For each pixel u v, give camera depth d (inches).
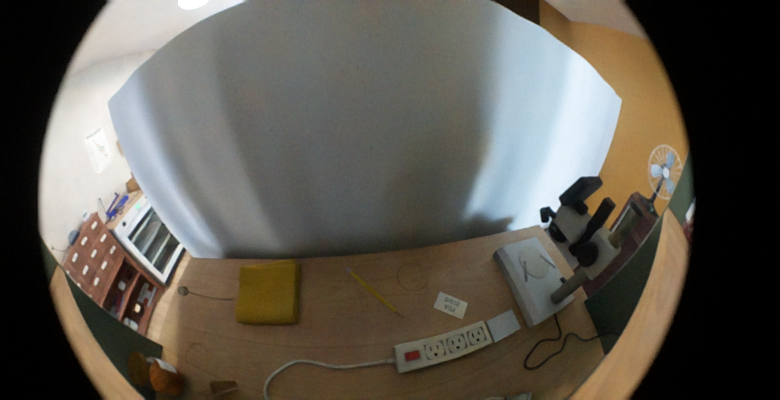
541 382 5.85
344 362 10.24
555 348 7.50
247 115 10.58
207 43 6.54
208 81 8.24
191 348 8.94
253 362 9.53
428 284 14.77
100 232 17.93
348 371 9.72
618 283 5.41
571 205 8.86
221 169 12.68
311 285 15.22
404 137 12.76
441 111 12.04
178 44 5.64
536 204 19.82
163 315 34.86
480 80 10.14
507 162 15.33
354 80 10.26
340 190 15.76
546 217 10.81
